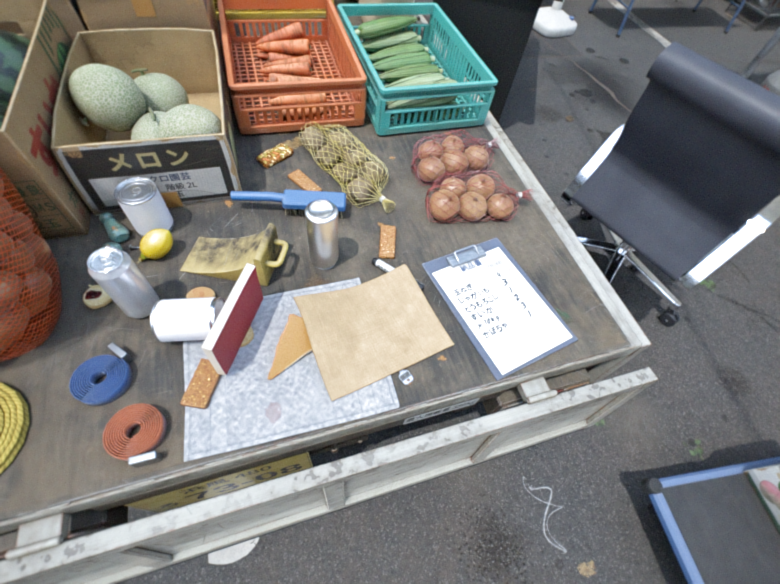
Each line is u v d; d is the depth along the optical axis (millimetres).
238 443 689
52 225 849
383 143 1196
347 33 1296
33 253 694
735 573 1072
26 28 972
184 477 682
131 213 841
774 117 961
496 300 917
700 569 1068
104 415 693
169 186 916
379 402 756
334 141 1093
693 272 1362
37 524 626
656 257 1390
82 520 709
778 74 2531
